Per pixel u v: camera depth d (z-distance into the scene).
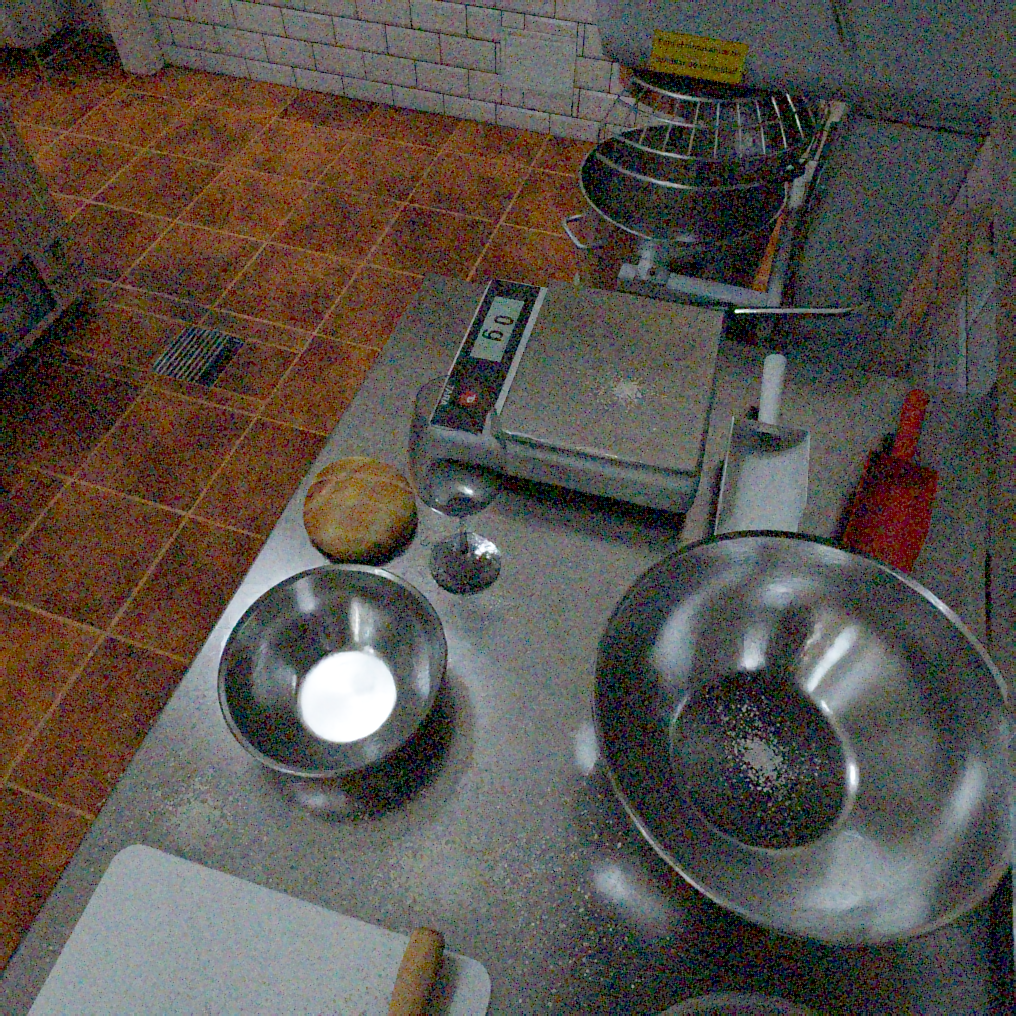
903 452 0.799
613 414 0.781
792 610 0.687
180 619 1.736
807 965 0.574
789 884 0.579
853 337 1.283
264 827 0.629
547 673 0.704
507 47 2.662
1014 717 0.132
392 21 2.722
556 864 0.613
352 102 2.994
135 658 1.683
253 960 0.558
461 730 0.674
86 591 1.776
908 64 0.937
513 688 0.696
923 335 1.303
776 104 1.072
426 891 0.602
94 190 2.662
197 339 2.253
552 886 0.604
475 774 0.653
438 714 0.682
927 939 0.584
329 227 2.548
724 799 0.641
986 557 0.774
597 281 1.338
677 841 0.584
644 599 0.640
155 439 2.033
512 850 0.619
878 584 0.642
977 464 0.843
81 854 0.617
